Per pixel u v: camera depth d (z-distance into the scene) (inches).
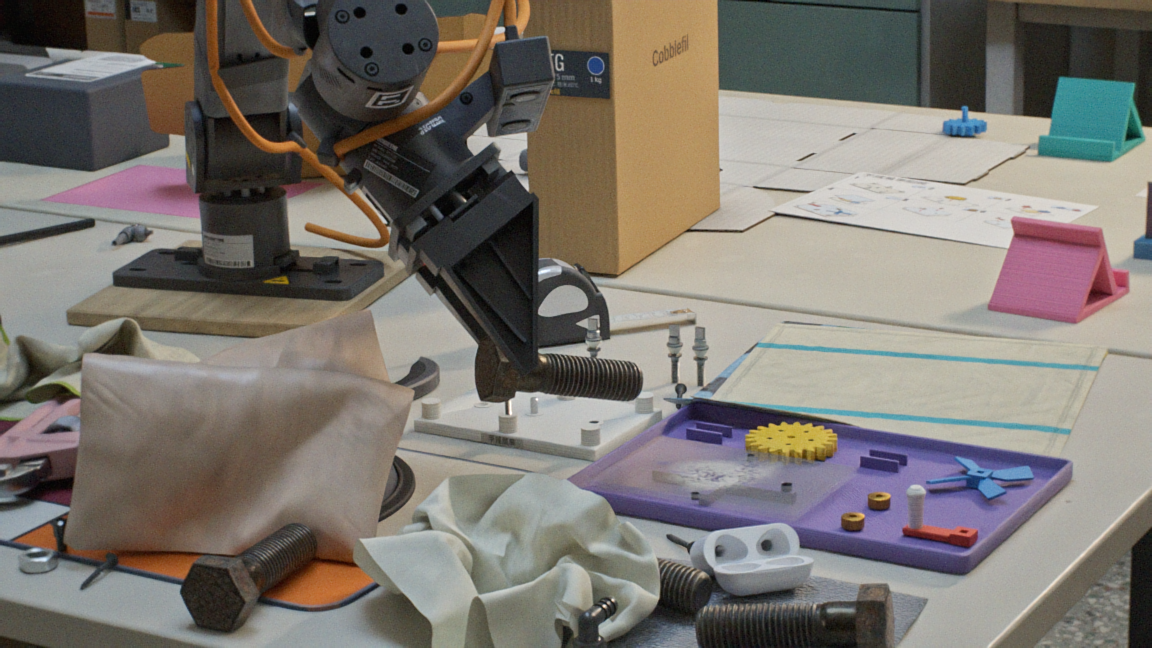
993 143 91.15
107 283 77.58
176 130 88.11
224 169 72.96
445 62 86.11
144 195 87.94
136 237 81.87
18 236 82.10
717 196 83.11
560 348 70.06
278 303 73.30
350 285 73.42
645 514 57.66
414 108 57.43
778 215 82.92
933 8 141.79
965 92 147.25
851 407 64.39
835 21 143.65
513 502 54.03
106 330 66.24
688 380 67.10
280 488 56.07
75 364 66.09
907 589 53.50
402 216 55.99
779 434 61.47
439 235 56.21
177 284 74.78
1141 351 68.33
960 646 50.70
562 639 50.05
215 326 72.00
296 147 72.92
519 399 65.03
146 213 85.60
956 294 73.86
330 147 57.27
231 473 56.12
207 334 72.26
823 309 72.83
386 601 53.71
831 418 63.61
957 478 58.46
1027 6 136.01
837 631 49.55
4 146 93.25
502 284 57.05
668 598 52.05
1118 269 73.40
